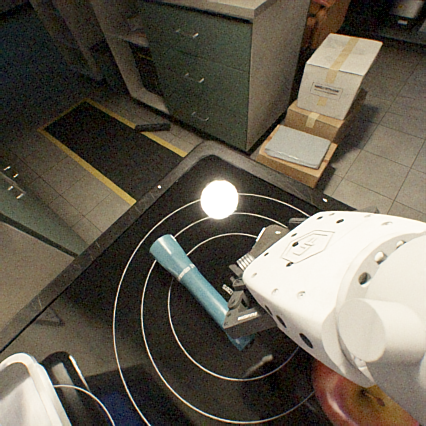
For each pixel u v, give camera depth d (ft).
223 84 4.249
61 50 7.769
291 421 0.661
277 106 5.406
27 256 2.307
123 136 6.551
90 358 0.793
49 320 0.871
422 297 0.233
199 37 3.838
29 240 2.236
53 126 7.123
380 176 5.028
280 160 4.444
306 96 4.385
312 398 0.681
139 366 0.767
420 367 0.219
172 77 5.014
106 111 7.247
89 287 0.921
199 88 4.729
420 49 7.064
